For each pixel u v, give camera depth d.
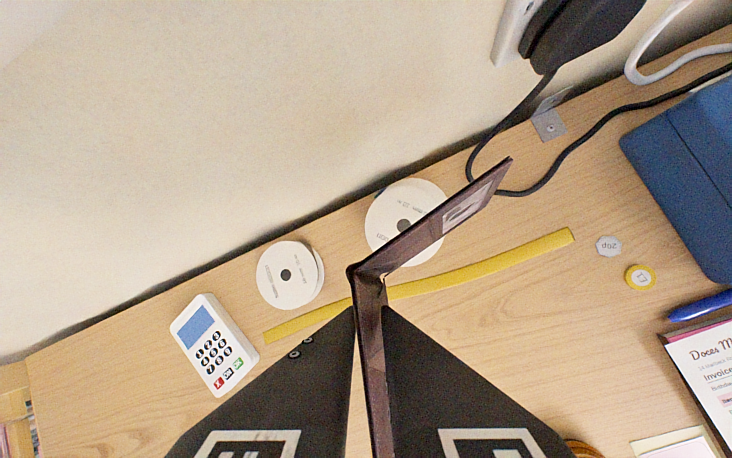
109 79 0.094
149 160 0.139
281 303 0.292
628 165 0.242
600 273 0.242
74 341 0.385
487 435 0.051
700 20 0.237
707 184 0.188
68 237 0.176
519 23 0.136
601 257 0.242
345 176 0.261
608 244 0.240
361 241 0.295
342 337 0.092
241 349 0.304
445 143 0.281
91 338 0.377
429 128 0.232
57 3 0.070
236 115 0.133
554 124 0.256
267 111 0.138
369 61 0.133
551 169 0.251
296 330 0.306
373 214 0.255
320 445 0.050
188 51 0.095
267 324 0.315
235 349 0.305
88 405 0.372
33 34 0.074
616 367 0.235
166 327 0.349
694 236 0.215
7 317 0.268
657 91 0.240
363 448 0.281
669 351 0.216
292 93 0.133
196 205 0.202
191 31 0.090
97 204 0.156
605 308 0.239
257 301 0.320
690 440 0.219
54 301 0.276
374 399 0.096
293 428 0.053
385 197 0.253
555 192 0.254
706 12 0.227
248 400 0.061
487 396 0.062
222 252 0.341
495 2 0.128
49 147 0.110
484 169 0.270
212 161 0.160
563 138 0.255
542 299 0.251
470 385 0.066
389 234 0.250
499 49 0.154
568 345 0.244
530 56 0.150
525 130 0.263
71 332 0.436
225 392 0.307
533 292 0.253
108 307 0.379
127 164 0.135
